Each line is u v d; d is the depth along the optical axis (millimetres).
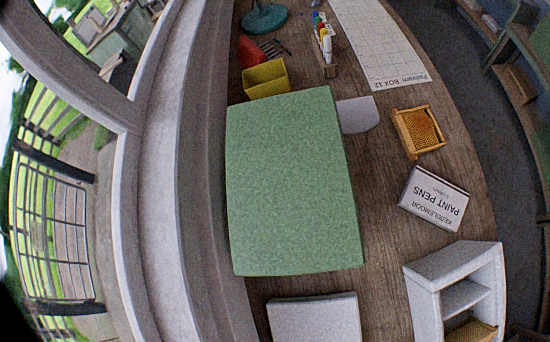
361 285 354
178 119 314
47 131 1652
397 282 344
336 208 258
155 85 359
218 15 523
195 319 195
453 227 338
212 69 437
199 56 416
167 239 241
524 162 1099
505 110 1284
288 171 285
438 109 466
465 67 1487
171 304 203
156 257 232
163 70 372
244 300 313
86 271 1214
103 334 855
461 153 417
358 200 420
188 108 348
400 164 434
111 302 1074
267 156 297
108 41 1322
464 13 1701
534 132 954
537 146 933
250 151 303
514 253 875
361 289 351
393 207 404
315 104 316
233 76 591
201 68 440
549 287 514
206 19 468
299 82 546
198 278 246
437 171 414
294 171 284
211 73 430
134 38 1567
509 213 1004
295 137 301
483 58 1501
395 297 331
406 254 363
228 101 558
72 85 154
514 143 1174
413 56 530
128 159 269
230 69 604
